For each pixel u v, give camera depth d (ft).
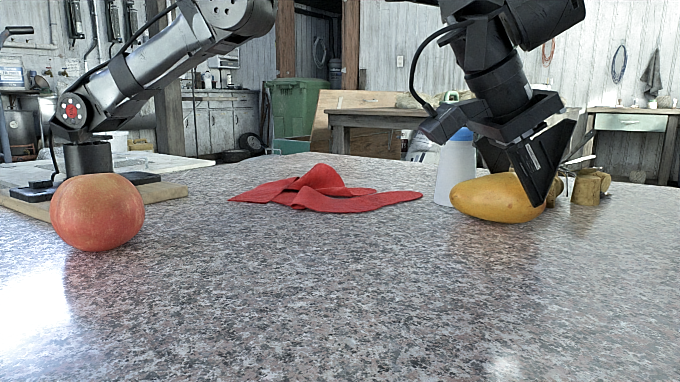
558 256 1.413
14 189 1.932
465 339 0.927
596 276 1.257
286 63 19.775
